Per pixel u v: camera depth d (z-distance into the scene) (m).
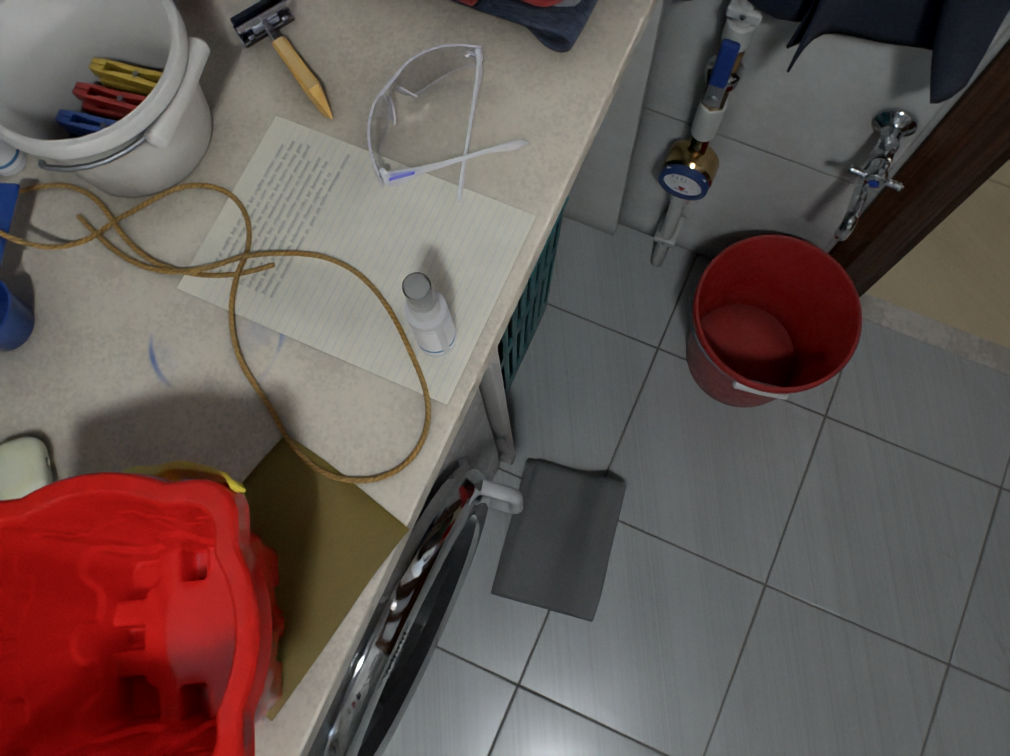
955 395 1.499
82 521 0.468
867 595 1.414
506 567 1.428
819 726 1.362
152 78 0.639
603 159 1.356
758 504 1.462
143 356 0.624
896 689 1.372
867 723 1.360
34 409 0.616
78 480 0.438
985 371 1.509
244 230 0.648
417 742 1.380
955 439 1.478
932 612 1.403
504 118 0.666
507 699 1.393
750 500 1.464
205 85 0.685
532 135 0.661
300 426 0.605
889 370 1.516
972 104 0.937
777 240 1.328
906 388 1.506
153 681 0.539
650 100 1.205
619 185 1.414
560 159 0.654
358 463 0.596
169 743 0.493
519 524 1.446
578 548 1.409
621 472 1.486
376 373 0.613
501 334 0.639
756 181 1.281
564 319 1.567
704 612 1.417
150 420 0.611
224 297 0.633
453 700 1.395
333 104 0.676
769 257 1.381
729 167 1.277
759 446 1.489
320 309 0.628
